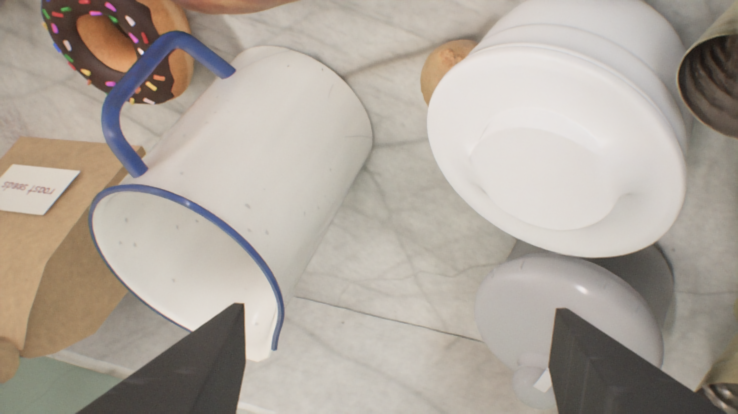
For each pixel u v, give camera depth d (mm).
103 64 733
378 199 761
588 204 527
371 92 694
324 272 847
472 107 532
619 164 508
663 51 523
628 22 522
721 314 695
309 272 855
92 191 810
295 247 645
